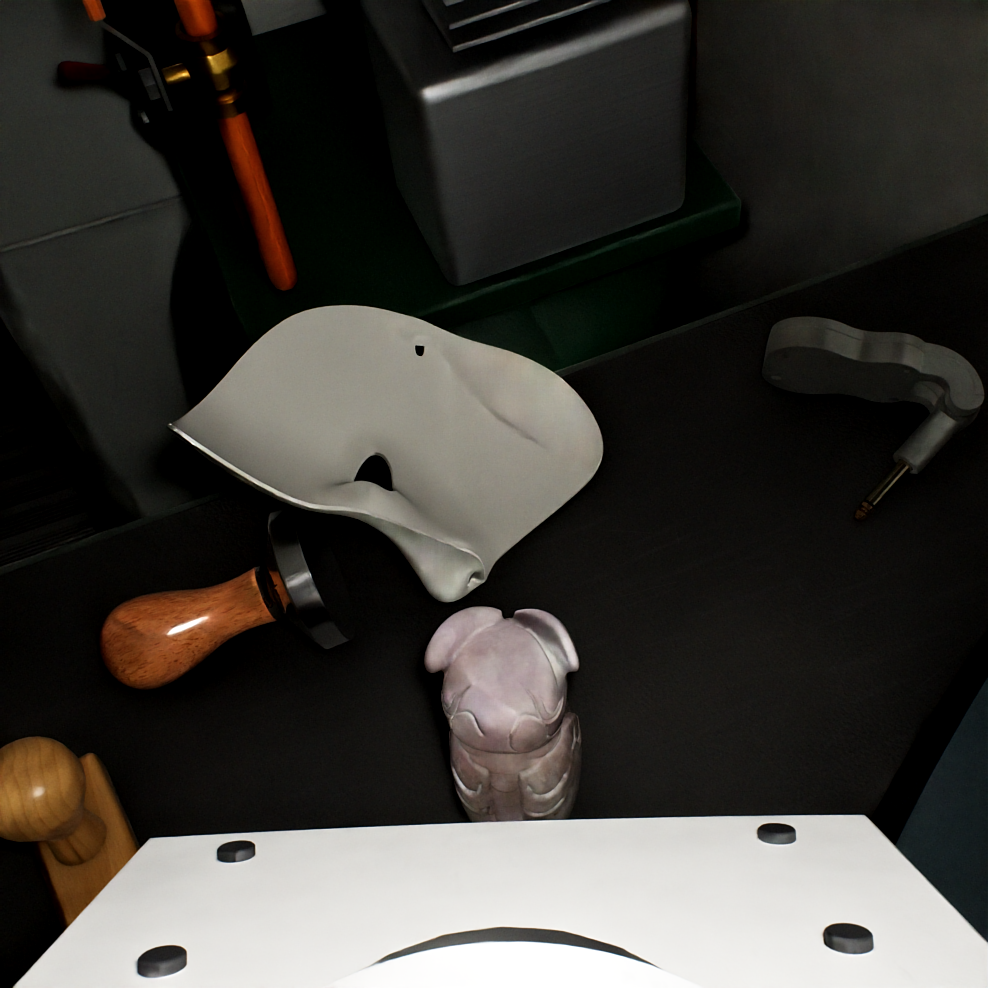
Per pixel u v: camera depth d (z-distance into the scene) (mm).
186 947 174
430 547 475
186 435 437
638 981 121
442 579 478
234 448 498
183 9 514
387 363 555
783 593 503
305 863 205
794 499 530
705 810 454
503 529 524
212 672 506
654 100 629
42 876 449
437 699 489
